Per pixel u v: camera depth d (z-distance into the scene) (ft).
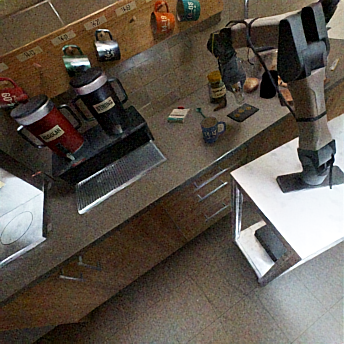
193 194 3.123
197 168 2.592
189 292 4.227
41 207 2.836
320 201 1.753
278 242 3.646
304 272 3.885
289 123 3.276
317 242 1.556
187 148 2.906
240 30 1.577
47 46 2.354
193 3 2.689
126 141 3.490
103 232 2.356
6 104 2.315
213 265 4.437
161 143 3.163
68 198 2.939
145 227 3.001
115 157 3.273
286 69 1.331
